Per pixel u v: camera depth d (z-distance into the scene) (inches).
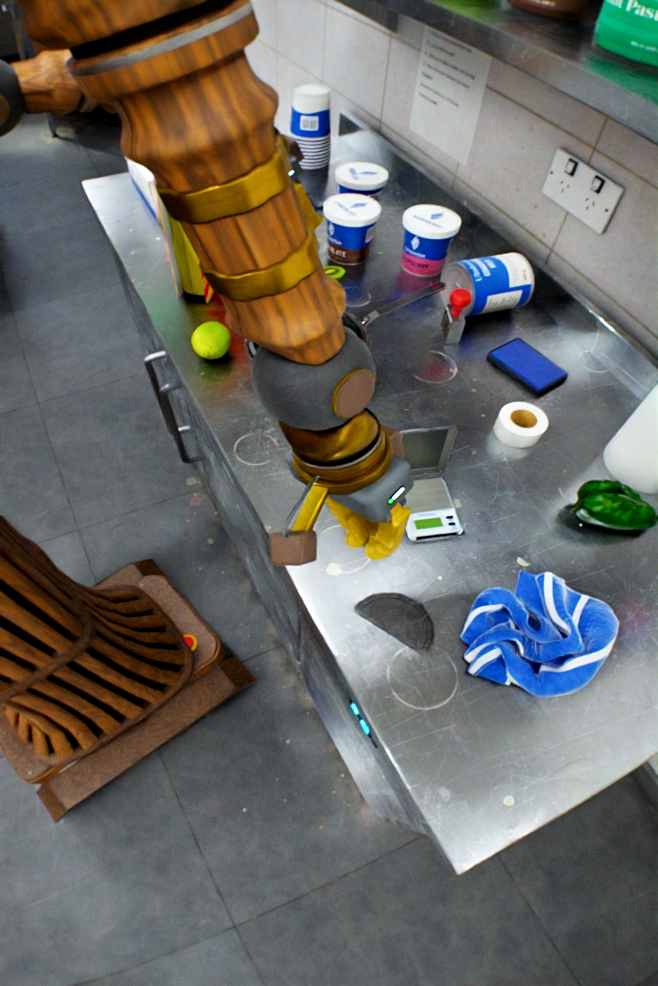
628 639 25.96
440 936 44.93
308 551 14.52
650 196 29.59
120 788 50.72
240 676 53.49
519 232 39.95
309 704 56.35
